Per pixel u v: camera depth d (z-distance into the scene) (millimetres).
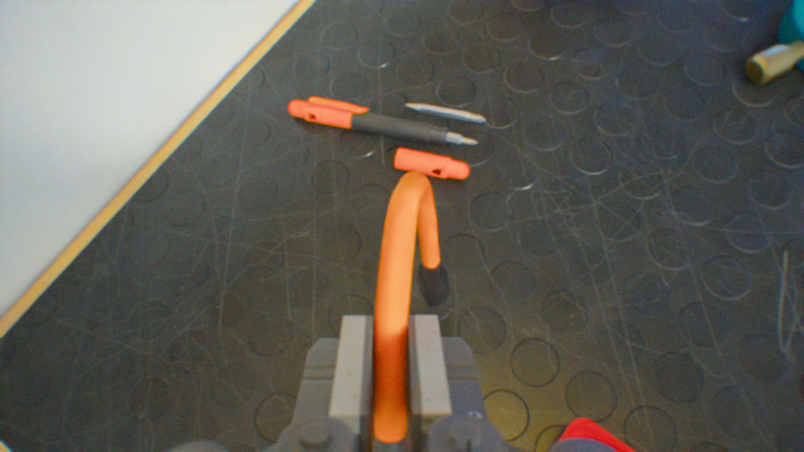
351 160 364
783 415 283
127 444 301
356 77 391
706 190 337
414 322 131
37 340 329
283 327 322
